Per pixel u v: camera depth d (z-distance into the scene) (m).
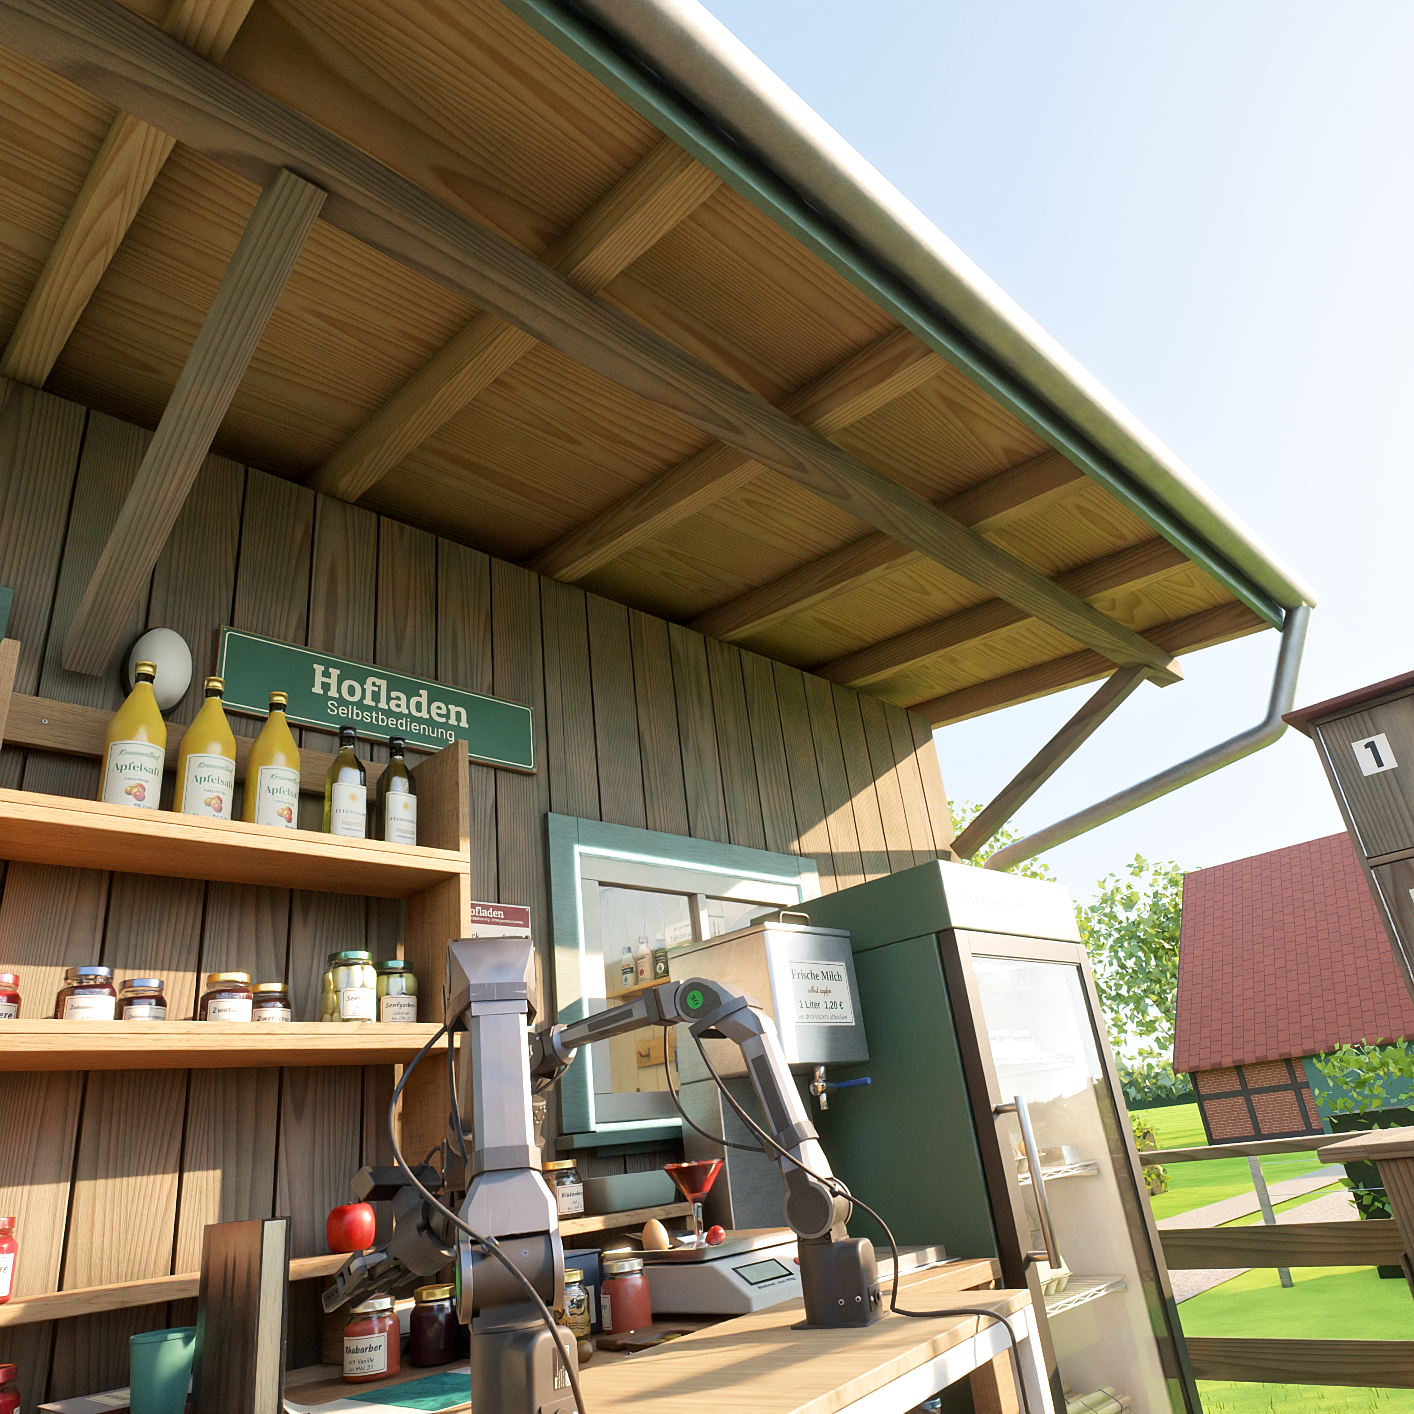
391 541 2.239
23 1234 1.350
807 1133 1.228
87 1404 1.243
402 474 2.281
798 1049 1.952
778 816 2.856
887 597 2.979
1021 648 3.386
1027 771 3.286
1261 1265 2.582
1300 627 2.971
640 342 1.690
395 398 2.000
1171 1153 2.714
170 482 1.493
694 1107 2.047
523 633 2.421
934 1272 1.741
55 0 1.103
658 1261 1.575
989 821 3.346
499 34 1.325
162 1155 1.499
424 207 1.422
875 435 2.211
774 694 3.064
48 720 1.575
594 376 1.988
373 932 1.870
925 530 2.269
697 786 2.660
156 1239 1.455
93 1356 1.354
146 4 1.266
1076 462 2.127
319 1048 1.510
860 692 3.426
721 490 2.214
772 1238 1.636
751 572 2.796
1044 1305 1.845
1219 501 2.478
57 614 1.679
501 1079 0.884
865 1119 2.151
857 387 1.928
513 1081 0.886
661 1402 0.873
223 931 1.681
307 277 1.713
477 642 2.307
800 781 2.993
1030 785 3.270
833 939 2.154
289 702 1.901
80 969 1.366
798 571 2.784
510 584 2.451
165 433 1.445
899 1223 2.041
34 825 1.368
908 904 2.192
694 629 3.048
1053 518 2.579
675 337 1.892
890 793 3.323
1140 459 2.205
